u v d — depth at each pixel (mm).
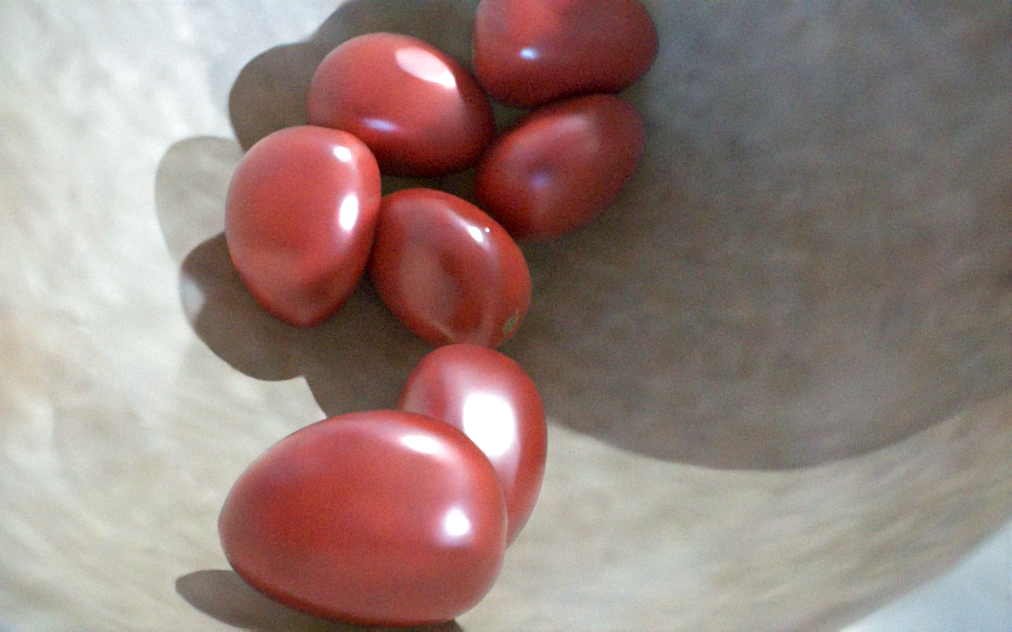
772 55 411
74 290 345
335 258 366
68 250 350
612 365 400
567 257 428
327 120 389
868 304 361
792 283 388
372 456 253
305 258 363
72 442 299
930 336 331
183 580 270
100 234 363
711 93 425
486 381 320
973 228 336
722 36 421
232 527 253
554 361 405
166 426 337
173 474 320
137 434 325
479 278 360
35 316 324
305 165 363
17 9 345
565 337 411
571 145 377
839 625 213
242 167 368
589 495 357
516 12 382
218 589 274
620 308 414
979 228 334
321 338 399
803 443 337
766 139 412
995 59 342
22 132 345
